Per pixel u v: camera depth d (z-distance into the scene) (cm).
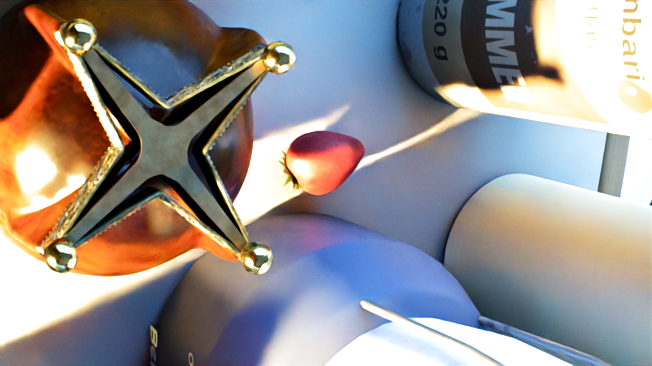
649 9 22.1
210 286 28.6
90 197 18.4
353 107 33.3
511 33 27.4
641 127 24.7
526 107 29.2
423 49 32.1
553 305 30.5
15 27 20.8
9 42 20.6
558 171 39.2
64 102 19.5
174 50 20.7
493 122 36.8
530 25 26.5
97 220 18.6
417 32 32.2
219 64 21.0
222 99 19.6
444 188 36.1
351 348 24.7
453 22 30.1
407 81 34.3
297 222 30.7
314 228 29.8
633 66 23.0
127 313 30.2
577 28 24.6
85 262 21.9
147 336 30.7
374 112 33.8
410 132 34.7
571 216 31.7
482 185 37.1
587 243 30.1
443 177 35.9
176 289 30.2
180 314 29.1
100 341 29.8
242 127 22.6
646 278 27.2
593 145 40.1
